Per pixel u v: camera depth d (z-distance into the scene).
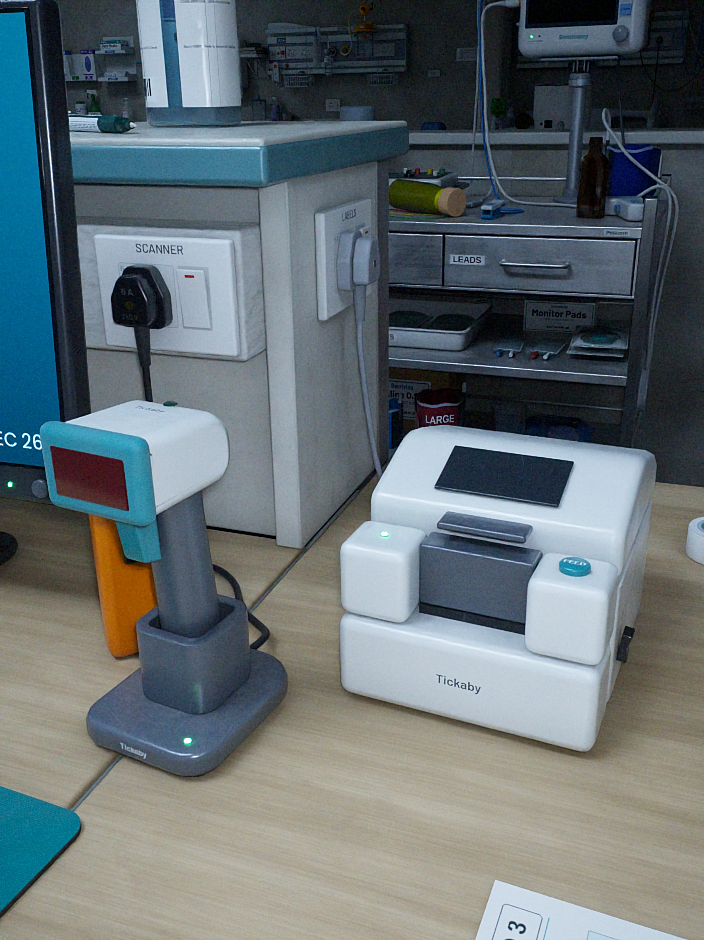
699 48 6.076
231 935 0.447
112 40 7.575
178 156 0.663
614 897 0.464
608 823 0.510
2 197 0.589
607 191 2.155
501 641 0.564
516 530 0.565
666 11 6.281
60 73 0.571
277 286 0.735
